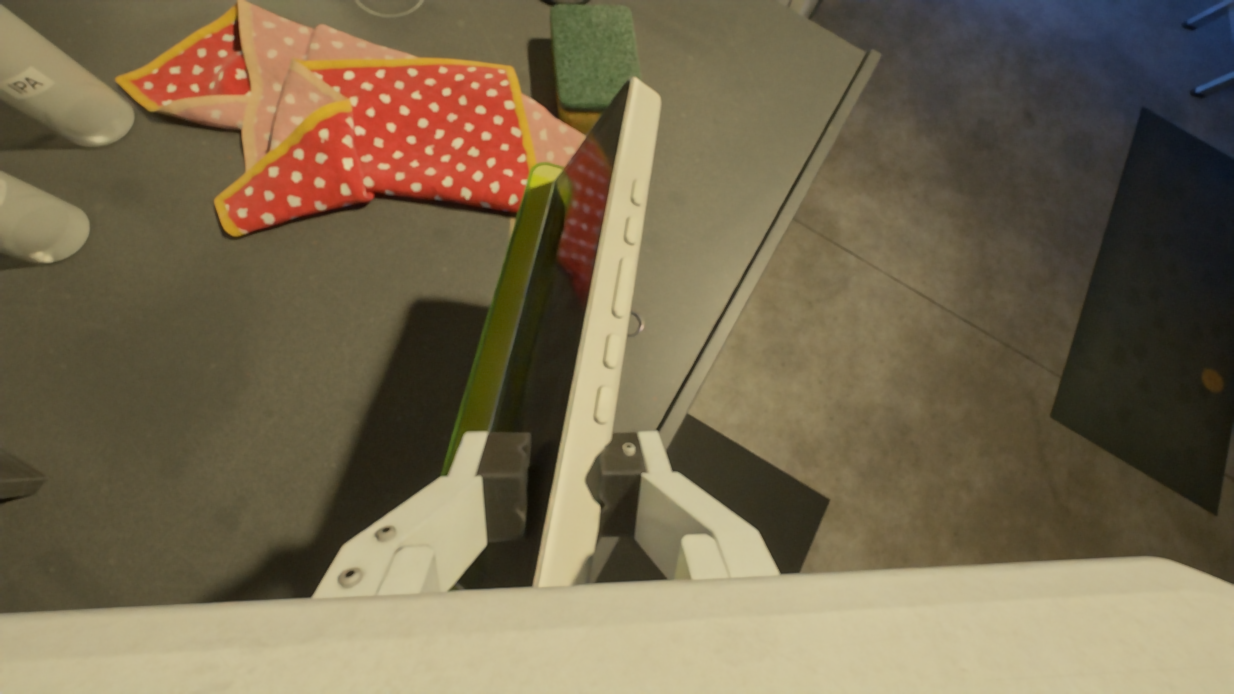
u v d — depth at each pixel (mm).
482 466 85
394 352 290
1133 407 1379
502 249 316
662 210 338
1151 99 1713
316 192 289
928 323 1368
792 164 362
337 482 269
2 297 271
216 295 286
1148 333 1450
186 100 296
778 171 358
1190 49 1807
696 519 74
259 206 286
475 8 361
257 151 306
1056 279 1463
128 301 279
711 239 337
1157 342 1446
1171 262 1531
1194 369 1438
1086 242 1513
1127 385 1395
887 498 1225
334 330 289
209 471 262
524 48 358
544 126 321
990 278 1434
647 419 299
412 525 69
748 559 67
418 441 279
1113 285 1479
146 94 306
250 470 265
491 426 143
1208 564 1290
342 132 285
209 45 323
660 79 366
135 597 244
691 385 302
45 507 249
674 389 306
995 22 1712
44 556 243
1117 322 1446
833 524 1191
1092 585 57
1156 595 56
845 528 1192
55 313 272
